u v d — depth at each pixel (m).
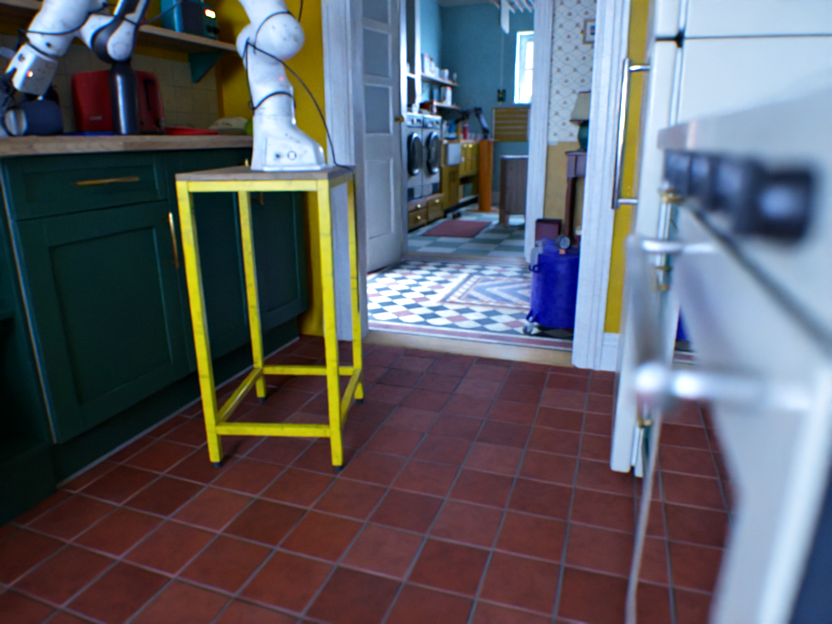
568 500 1.454
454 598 1.140
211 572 1.209
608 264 2.154
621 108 1.292
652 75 1.224
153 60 2.114
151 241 1.677
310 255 2.604
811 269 0.232
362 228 2.549
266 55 1.441
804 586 0.228
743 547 0.269
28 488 1.401
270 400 2.034
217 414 1.579
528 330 2.687
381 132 3.887
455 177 6.964
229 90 2.510
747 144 0.371
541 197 4.125
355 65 2.332
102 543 1.292
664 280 1.219
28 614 1.084
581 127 3.730
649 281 0.439
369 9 3.580
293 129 1.517
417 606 1.120
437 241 5.229
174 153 1.719
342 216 2.472
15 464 1.334
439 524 1.367
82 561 1.234
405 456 1.668
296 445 1.731
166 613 1.097
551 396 2.052
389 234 4.134
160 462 1.634
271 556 1.263
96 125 1.664
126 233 1.585
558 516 1.391
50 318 1.373
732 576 0.282
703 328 0.446
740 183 0.244
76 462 1.554
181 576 1.196
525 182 5.853
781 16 1.113
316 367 1.975
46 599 1.124
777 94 0.307
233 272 2.065
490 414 1.922
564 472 1.579
